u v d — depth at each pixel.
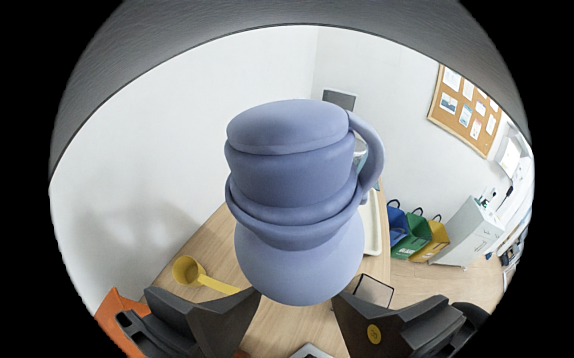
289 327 0.160
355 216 0.051
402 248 0.894
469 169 0.530
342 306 0.060
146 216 0.165
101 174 0.074
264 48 0.306
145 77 0.098
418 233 0.948
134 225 0.138
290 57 0.454
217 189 0.356
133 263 0.123
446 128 0.533
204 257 0.251
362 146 0.547
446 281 0.612
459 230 0.621
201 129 0.249
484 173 0.425
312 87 0.833
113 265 0.075
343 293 0.069
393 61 0.516
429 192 0.831
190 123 0.218
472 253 0.480
